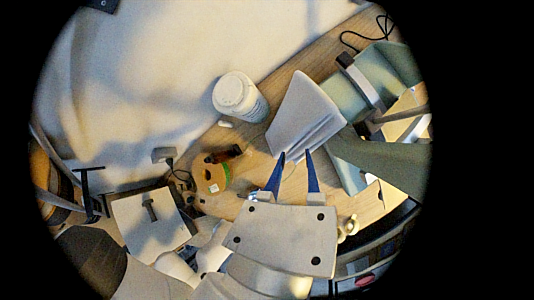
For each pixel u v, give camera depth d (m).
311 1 0.107
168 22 0.105
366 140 0.090
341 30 0.173
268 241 0.060
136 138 0.308
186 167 0.636
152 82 0.192
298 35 0.219
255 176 0.401
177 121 0.363
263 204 0.094
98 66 0.087
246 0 0.110
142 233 0.369
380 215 0.123
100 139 0.202
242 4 0.117
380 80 0.114
